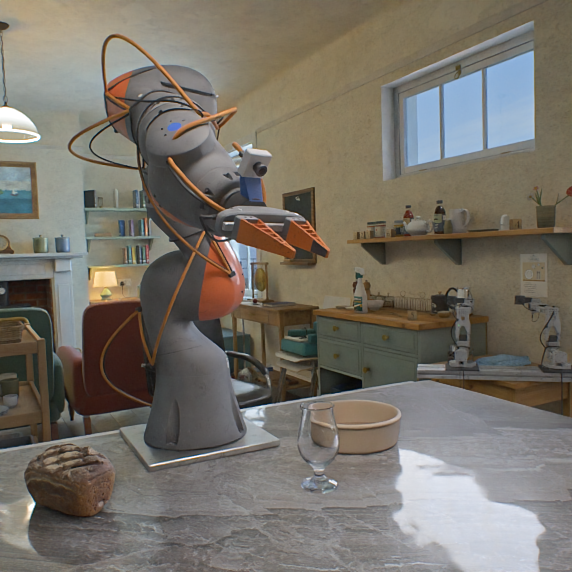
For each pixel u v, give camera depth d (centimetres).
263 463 119.3
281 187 492.2
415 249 348.1
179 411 126.3
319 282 447.3
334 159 418.8
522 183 278.1
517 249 283.0
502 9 282.1
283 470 115.1
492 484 104.9
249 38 398.4
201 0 336.4
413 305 352.8
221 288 126.5
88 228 625.1
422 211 340.7
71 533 91.7
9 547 87.9
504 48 294.4
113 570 80.4
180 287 117.8
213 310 128.7
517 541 84.5
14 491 109.2
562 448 122.1
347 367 333.9
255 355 559.3
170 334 128.6
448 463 115.8
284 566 79.9
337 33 394.8
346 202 408.8
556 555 80.3
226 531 90.6
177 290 117.0
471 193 306.7
